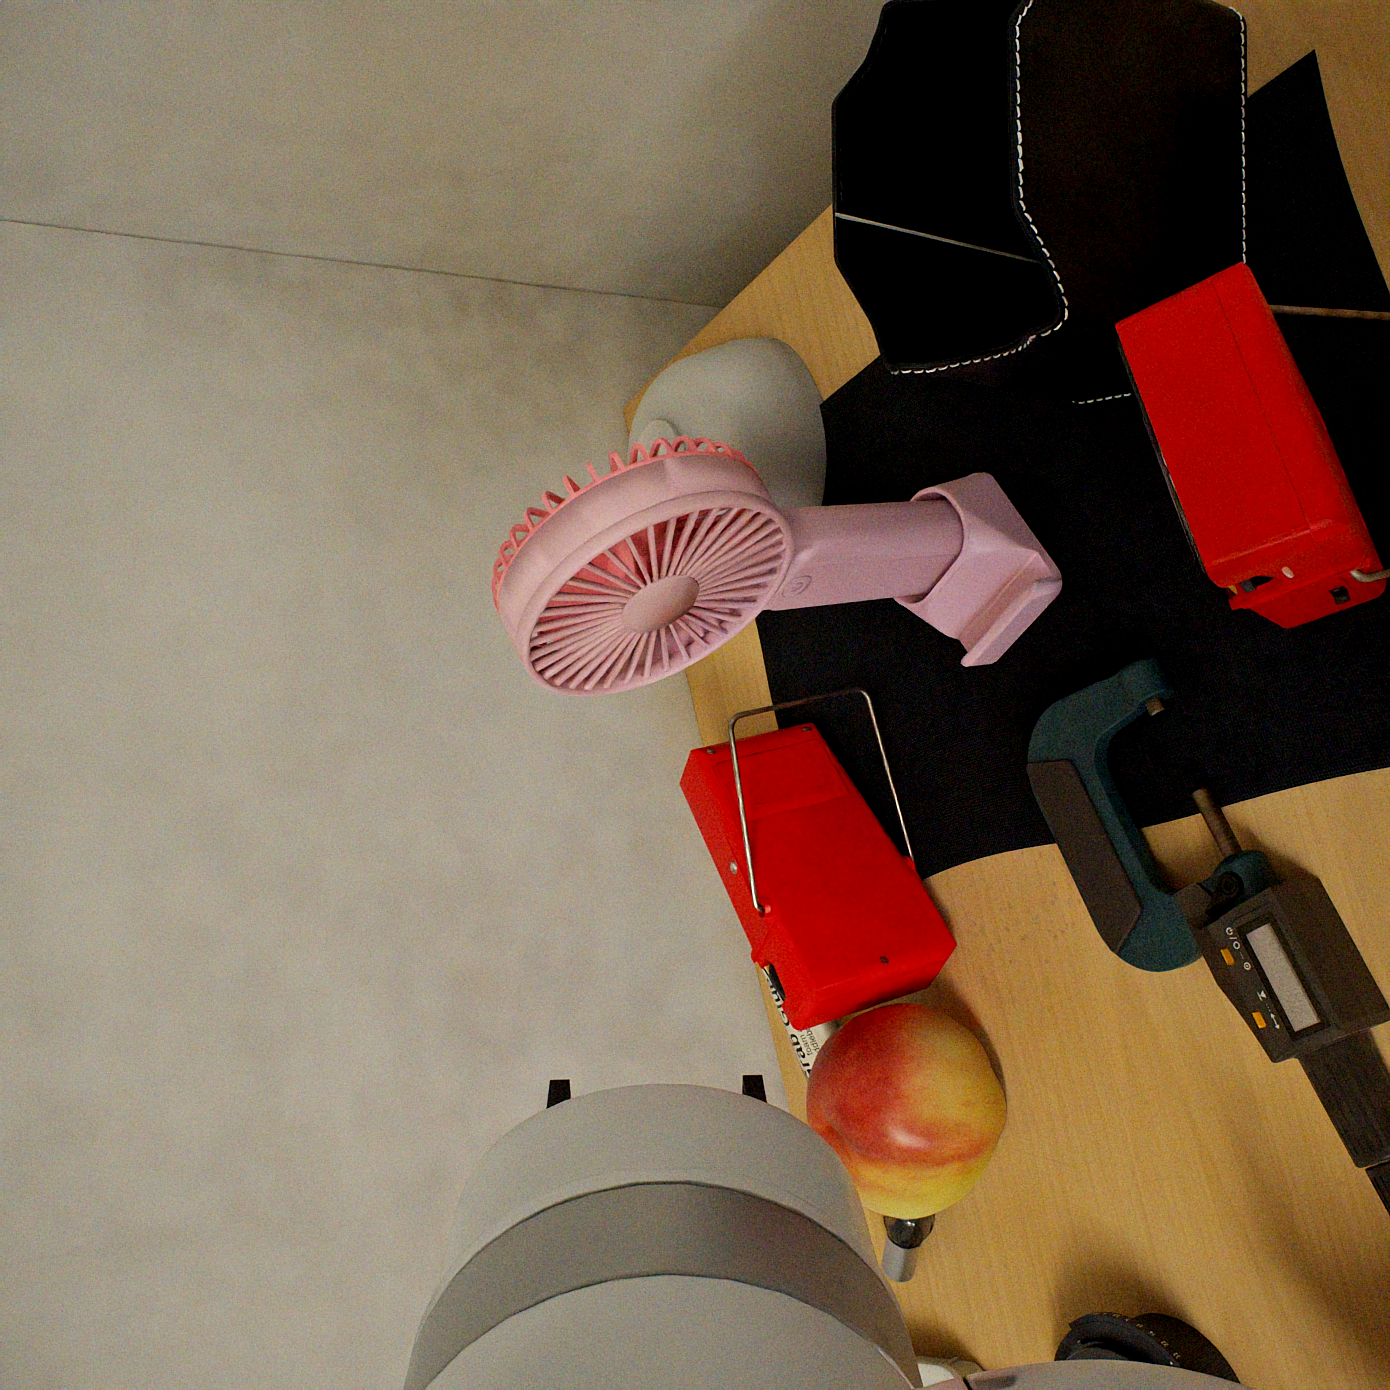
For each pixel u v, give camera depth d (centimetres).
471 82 59.3
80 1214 50.4
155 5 51.2
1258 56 44.1
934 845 58.4
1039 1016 54.3
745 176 71.1
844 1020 64.2
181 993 54.7
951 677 57.0
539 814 66.0
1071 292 38.9
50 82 53.6
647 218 72.7
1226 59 43.6
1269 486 31.6
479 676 66.6
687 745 72.1
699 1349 16.1
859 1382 16.6
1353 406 42.2
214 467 62.4
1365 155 41.5
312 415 66.0
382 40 55.7
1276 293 44.1
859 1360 17.2
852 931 55.5
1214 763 47.0
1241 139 44.3
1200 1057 48.4
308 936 58.1
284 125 59.1
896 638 59.5
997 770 55.2
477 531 69.1
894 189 44.3
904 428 58.2
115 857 54.9
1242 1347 47.7
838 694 58.2
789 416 61.1
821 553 47.9
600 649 45.9
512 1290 18.0
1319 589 36.5
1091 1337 49.5
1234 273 32.5
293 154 61.1
